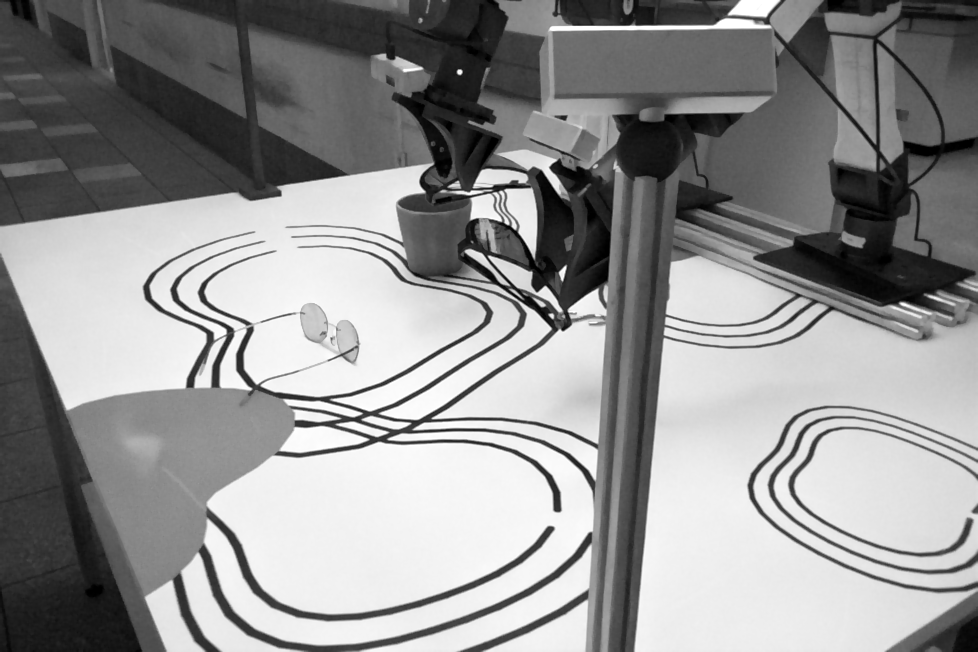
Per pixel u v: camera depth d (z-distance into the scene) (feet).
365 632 1.963
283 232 4.543
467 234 2.636
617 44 1.111
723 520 2.339
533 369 3.137
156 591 2.084
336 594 2.075
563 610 2.028
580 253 2.701
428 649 1.917
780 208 11.351
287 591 2.084
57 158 15.874
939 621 2.038
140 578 2.125
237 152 14.977
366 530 2.295
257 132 5.011
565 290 2.734
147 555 2.203
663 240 1.232
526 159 6.002
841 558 2.200
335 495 2.436
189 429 2.755
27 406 7.673
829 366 3.166
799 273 3.695
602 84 1.107
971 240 11.838
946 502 2.418
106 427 2.765
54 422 5.002
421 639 1.944
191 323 3.493
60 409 4.971
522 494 2.443
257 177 5.103
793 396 2.961
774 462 2.594
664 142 1.157
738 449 2.658
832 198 10.644
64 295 3.755
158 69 18.838
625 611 1.518
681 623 1.992
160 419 2.811
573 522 2.328
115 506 2.389
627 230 1.243
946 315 3.486
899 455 2.632
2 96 21.599
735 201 11.984
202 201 5.052
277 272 4.014
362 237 4.474
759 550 2.227
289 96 12.248
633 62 1.112
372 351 3.267
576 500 2.418
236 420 2.806
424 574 2.139
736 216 4.567
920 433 2.747
